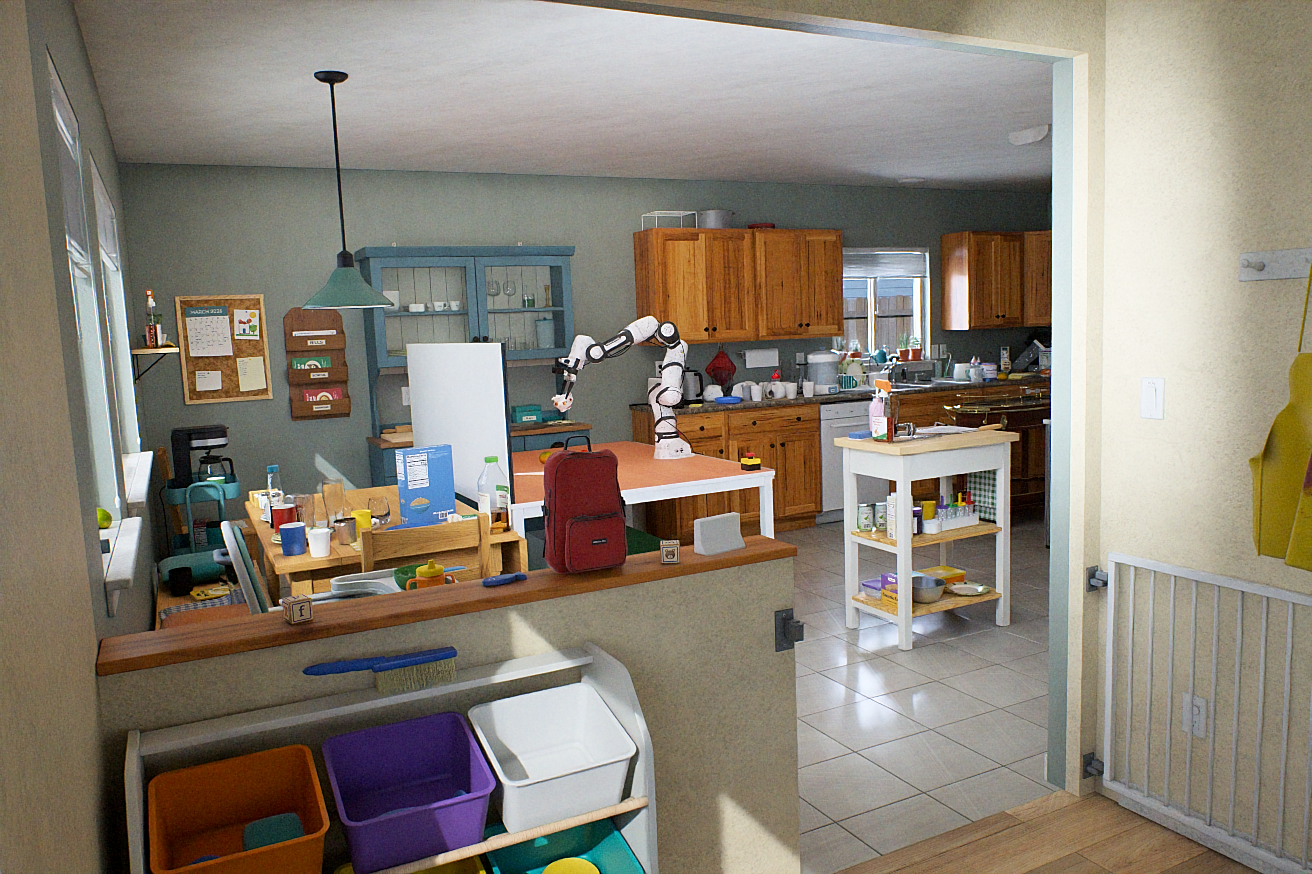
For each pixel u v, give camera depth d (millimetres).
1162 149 2502
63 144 2198
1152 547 2639
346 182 5641
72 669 1346
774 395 6533
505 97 4084
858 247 7373
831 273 6890
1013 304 7731
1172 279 2512
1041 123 5128
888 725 3422
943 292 7760
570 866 1967
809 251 6787
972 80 4114
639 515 6262
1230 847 2495
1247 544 2397
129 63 3328
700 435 6160
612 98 4186
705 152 5620
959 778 3007
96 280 2609
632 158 5720
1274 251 2254
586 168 6011
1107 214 2668
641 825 1825
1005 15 2446
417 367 5069
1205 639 2522
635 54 3517
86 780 1363
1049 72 4020
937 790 2937
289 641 1767
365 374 5791
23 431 1140
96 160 3133
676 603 2160
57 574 1300
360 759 1768
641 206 6515
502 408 3879
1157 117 2505
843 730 3397
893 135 5318
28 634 1032
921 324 7816
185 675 1711
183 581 3799
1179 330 2508
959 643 4237
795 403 6467
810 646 4285
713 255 6436
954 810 2817
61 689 1224
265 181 5441
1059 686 2885
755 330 6660
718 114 4600
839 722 3466
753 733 2290
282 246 5514
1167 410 2561
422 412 5063
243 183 5390
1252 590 2348
